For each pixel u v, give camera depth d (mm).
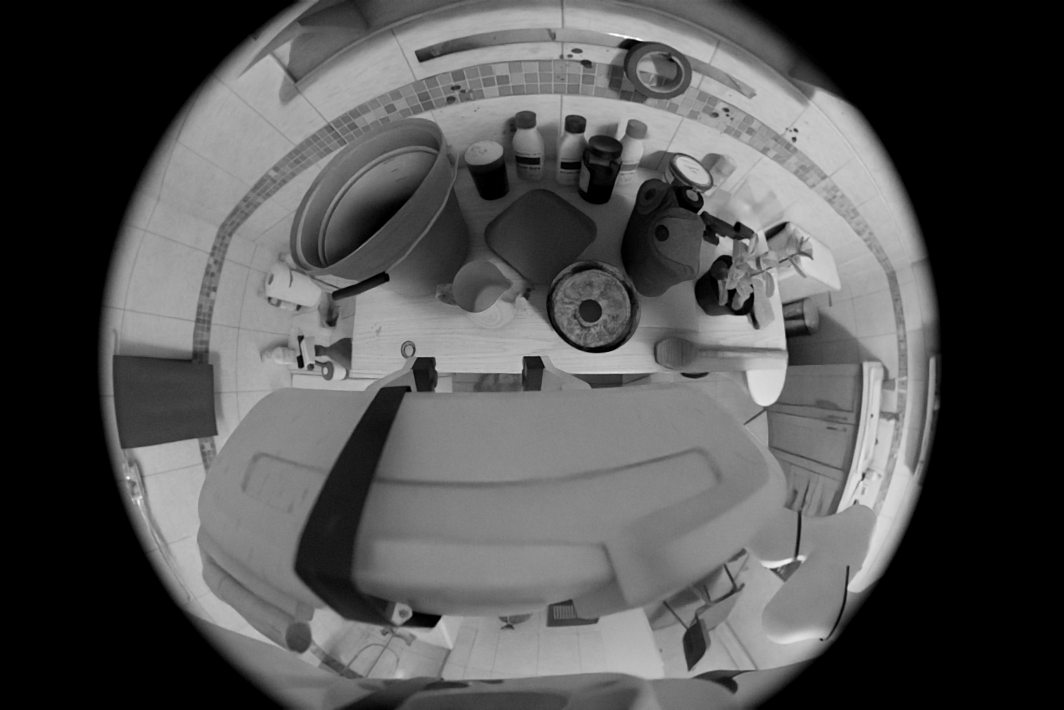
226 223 288
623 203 403
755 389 681
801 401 693
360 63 108
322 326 654
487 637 783
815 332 693
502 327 416
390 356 436
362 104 204
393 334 437
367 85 161
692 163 294
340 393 72
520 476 51
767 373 671
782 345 351
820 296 671
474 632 816
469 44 130
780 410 858
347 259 193
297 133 188
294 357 715
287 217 441
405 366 110
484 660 592
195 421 233
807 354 846
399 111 249
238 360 478
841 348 521
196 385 253
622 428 67
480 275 374
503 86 229
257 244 492
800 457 620
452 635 716
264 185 267
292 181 314
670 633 886
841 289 467
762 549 163
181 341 206
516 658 620
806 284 412
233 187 193
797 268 158
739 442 52
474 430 64
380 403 66
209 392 308
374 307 445
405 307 437
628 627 771
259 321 578
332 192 254
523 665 565
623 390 86
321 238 267
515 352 412
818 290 404
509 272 419
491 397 78
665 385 91
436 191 224
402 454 53
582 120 250
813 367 611
